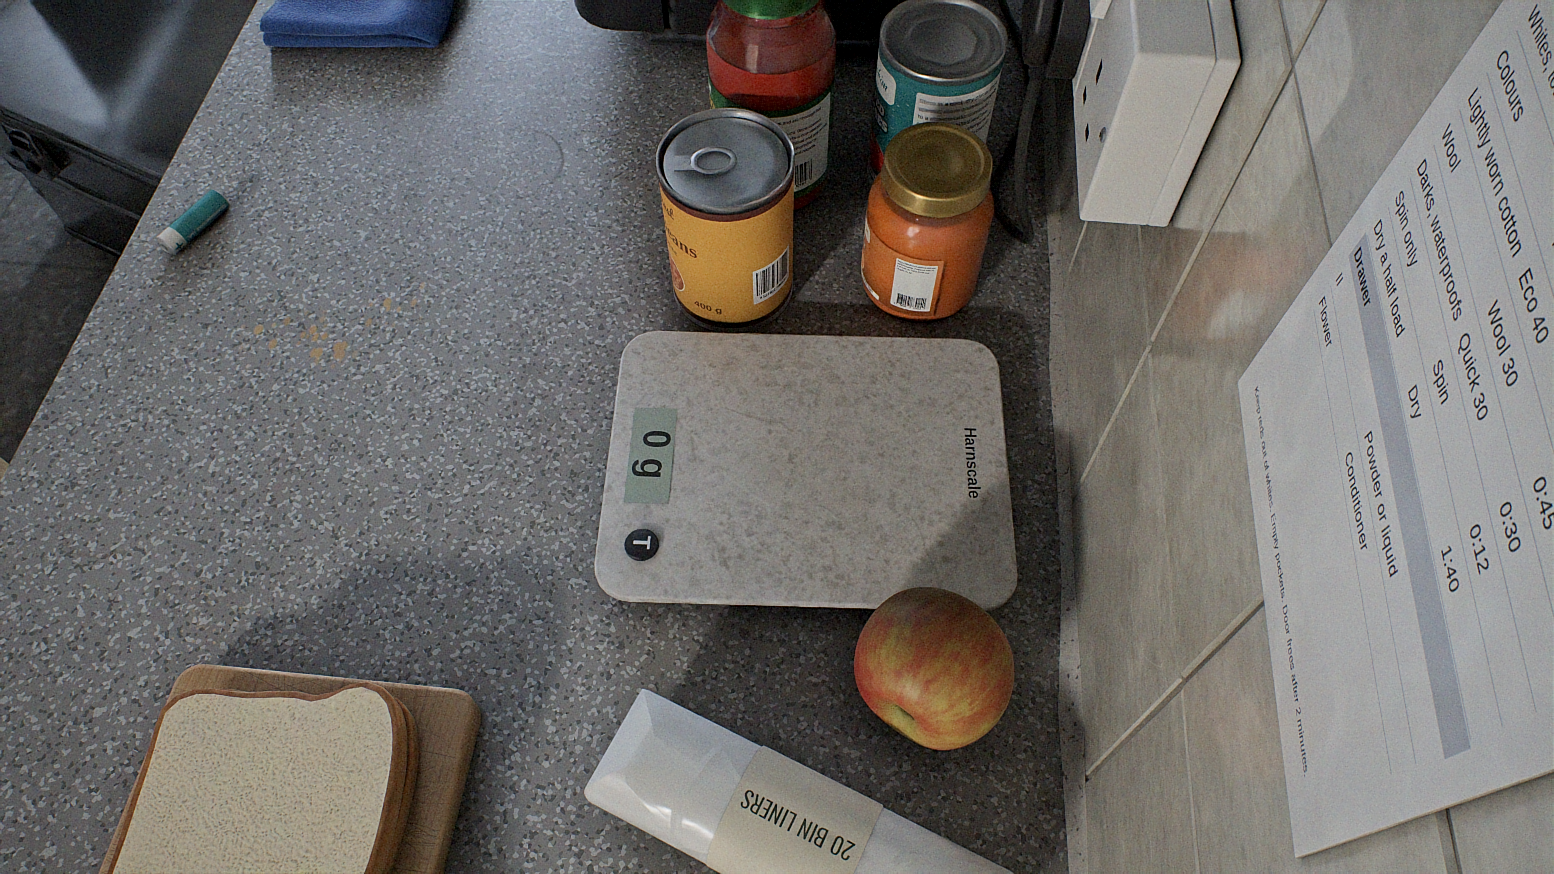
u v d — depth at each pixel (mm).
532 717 538
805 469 590
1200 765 364
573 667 551
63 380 640
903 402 612
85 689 545
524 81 772
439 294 674
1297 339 311
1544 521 197
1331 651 274
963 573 559
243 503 599
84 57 1610
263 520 593
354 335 658
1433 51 254
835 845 459
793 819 463
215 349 652
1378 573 254
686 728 487
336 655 554
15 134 1617
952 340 634
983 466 591
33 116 1546
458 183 722
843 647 557
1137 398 479
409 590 572
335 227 702
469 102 761
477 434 622
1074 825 510
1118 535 492
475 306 669
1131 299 505
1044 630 562
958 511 577
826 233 700
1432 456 236
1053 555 584
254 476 607
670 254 631
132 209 1662
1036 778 523
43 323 1791
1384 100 276
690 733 486
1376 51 282
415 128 748
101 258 1862
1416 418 244
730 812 466
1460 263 231
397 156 734
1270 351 330
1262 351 337
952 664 477
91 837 508
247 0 1677
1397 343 255
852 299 672
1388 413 256
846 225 703
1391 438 254
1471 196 229
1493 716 207
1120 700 467
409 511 596
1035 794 519
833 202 714
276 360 648
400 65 781
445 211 709
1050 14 468
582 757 528
